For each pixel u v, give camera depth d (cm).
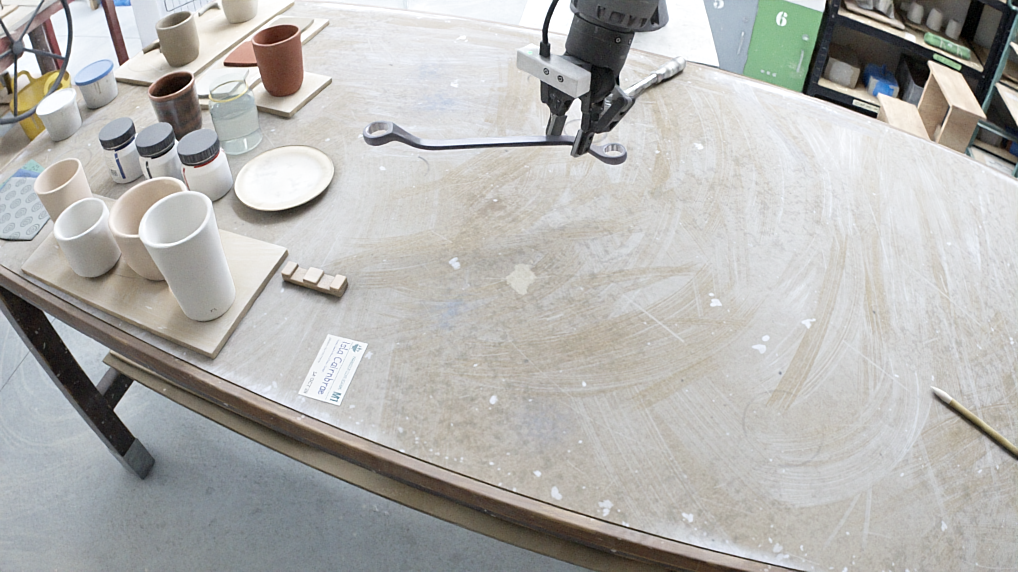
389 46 120.3
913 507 57.3
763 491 60.3
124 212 76.2
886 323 74.9
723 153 98.0
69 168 81.3
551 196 89.9
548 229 85.5
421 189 90.8
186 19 115.9
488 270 80.6
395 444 64.5
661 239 84.5
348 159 95.6
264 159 93.6
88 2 386.5
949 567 51.8
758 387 68.9
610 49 70.2
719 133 101.8
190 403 129.8
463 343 73.1
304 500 153.0
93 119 107.8
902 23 245.1
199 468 157.2
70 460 154.8
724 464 62.7
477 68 113.9
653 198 90.1
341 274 80.0
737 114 106.1
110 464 155.4
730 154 97.9
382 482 119.7
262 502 151.9
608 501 60.4
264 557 142.0
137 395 171.4
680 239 84.6
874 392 67.8
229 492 153.1
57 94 102.7
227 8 125.9
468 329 74.5
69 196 77.4
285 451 123.4
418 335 73.8
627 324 75.0
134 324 73.7
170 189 78.6
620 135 100.2
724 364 71.1
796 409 66.8
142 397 171.0
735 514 58.8
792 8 247.9
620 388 69.2
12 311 101.3
